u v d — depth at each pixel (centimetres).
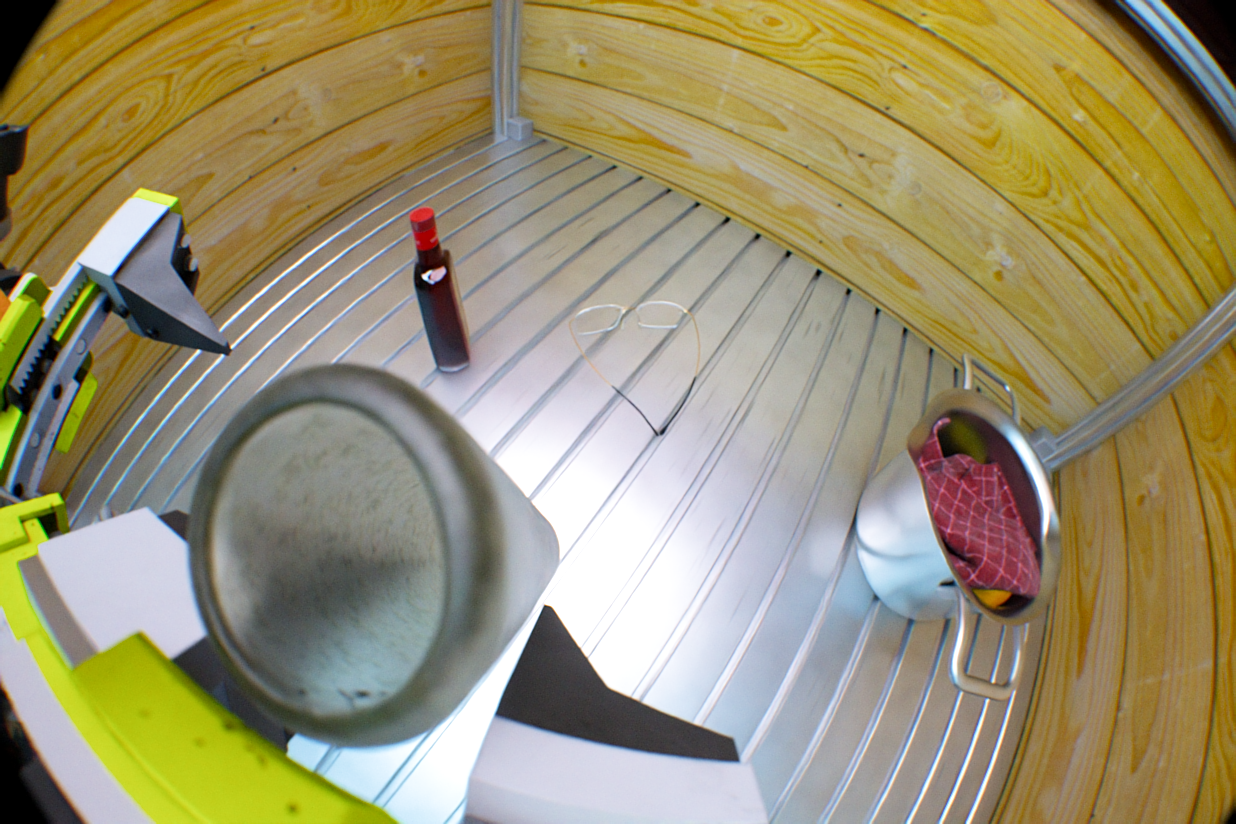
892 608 35.7
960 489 32.0
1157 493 25.8
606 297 50.3
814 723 29.9
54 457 18.4
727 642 33.2
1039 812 17.8
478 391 41.5
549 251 53.1
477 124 65.6
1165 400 28.1
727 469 41.4
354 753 22.7
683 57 46.6
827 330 54.3
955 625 35.9
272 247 44.7
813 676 32.2
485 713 27.2
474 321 45.6
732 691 31.0
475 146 66.4
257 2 18.6
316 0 24.9
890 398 51.9
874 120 39.9
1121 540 29.7
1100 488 37.7
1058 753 21.5
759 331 51.6
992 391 54.7
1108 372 37.1
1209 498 16.5
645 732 5.3
